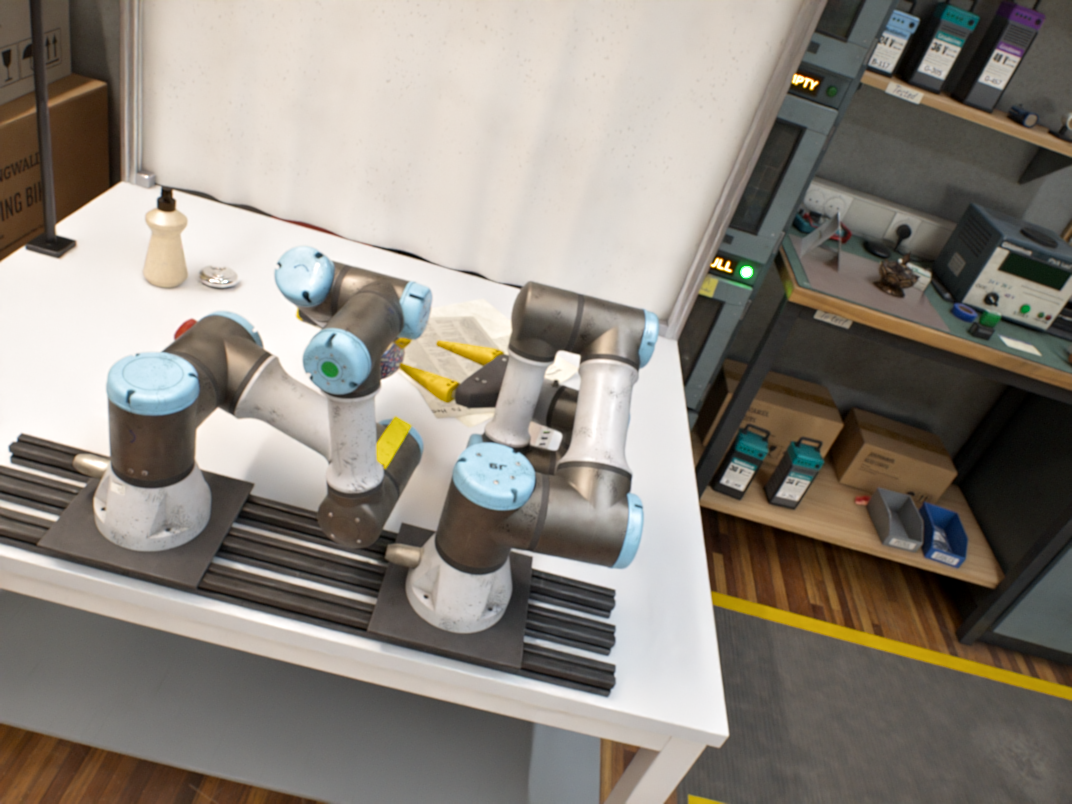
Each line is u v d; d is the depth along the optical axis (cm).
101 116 212.8
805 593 230.3
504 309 166.1
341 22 149.1
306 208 171.2
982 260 184.8
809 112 160.2
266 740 128.7
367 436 83.8
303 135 161.6
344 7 147.5
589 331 95.4
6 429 103.1
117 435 83.2
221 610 90.8
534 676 94.5
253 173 168.1
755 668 201.6
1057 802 192.5
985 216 189.1
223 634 94.6
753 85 148.3
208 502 94.7
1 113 179.9
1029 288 185.7
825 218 208.2
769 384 235.6
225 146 163.4
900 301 181.8
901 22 177.0
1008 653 233.4
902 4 188.9
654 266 170.6
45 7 189.5
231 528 96.8
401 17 146.5
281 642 94.5
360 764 129.9
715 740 96.9
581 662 95.3
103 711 124.8
